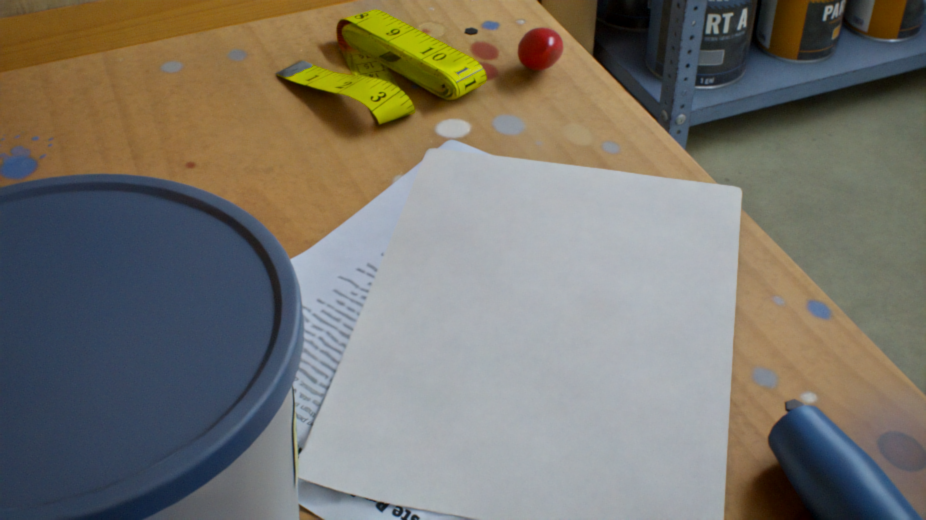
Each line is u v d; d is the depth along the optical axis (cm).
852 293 169.7
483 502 41.3
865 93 209.8
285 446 31.8
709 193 54.9
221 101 61.0
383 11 68.1
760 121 203.0
